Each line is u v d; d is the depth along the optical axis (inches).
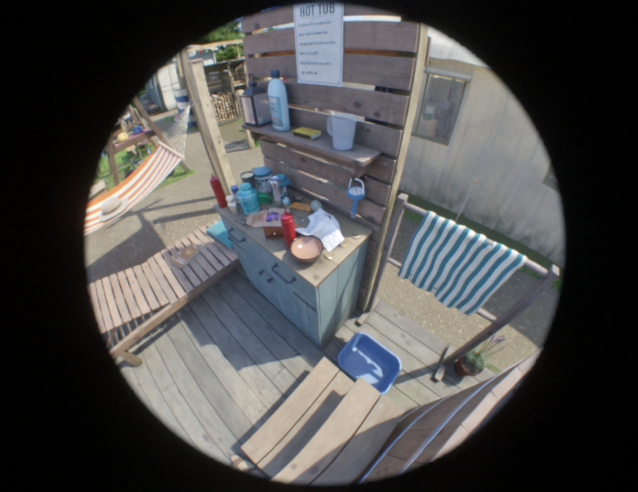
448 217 95.92
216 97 197.87
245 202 42.17
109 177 144.62
